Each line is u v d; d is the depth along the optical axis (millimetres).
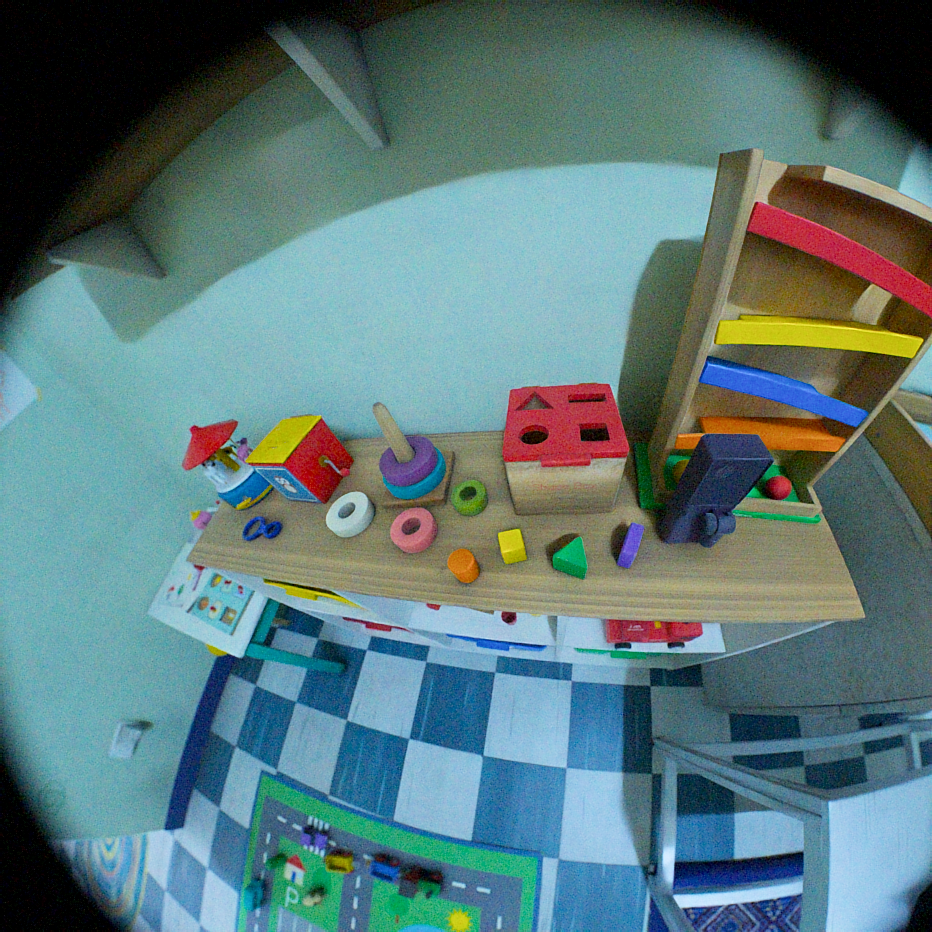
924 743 567
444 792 826
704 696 883
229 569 464
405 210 270
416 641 1072
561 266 319
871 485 348
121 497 694
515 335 411
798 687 479
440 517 461
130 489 726
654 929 510
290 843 720
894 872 125
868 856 150
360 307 383
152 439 694
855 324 207
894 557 303
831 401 246
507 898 622
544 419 364
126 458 700
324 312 388
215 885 585
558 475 358
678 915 417
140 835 639
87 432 550
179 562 885
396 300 374
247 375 494
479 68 141
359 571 424
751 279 221
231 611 724
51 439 435
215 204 223
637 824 707
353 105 140
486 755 884
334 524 451
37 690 354
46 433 416
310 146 192
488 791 819
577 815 749
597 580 369
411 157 218
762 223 145
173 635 884
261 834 730
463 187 248
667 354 399
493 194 254
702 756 529
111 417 596
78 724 458
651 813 720
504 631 706
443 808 797
